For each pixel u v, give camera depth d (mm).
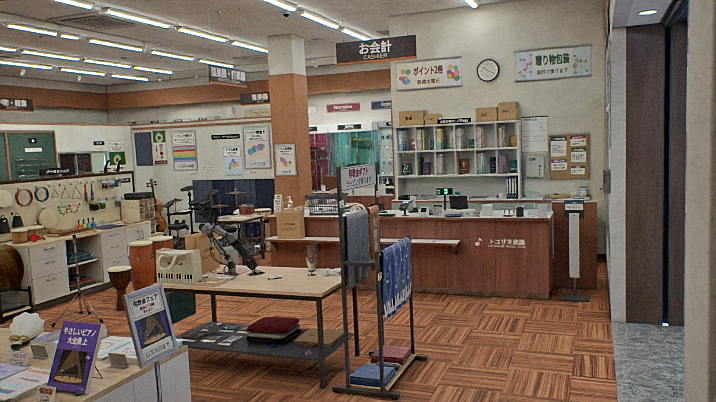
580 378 4413
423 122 9037
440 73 9120
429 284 6986
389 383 4330
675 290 5467
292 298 4438
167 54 11877
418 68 9234
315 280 4723
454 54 9023
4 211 7183
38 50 11148
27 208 7468
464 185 9168
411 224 6986
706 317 735
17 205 7341
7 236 7218
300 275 4927
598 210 8532
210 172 11536
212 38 10259
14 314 6898
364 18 9427
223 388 4504
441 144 9015
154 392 3048
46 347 3242
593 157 8480
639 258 5546
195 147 11584
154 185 12049
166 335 2903
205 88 16046
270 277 4823
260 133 11044
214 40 10802
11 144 9632
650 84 5360
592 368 4591
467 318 5980
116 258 8074
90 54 11808
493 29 8782
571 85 8482
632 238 5548
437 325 5795
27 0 7551
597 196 8516
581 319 5801
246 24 9510
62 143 10564
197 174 11645
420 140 9099
